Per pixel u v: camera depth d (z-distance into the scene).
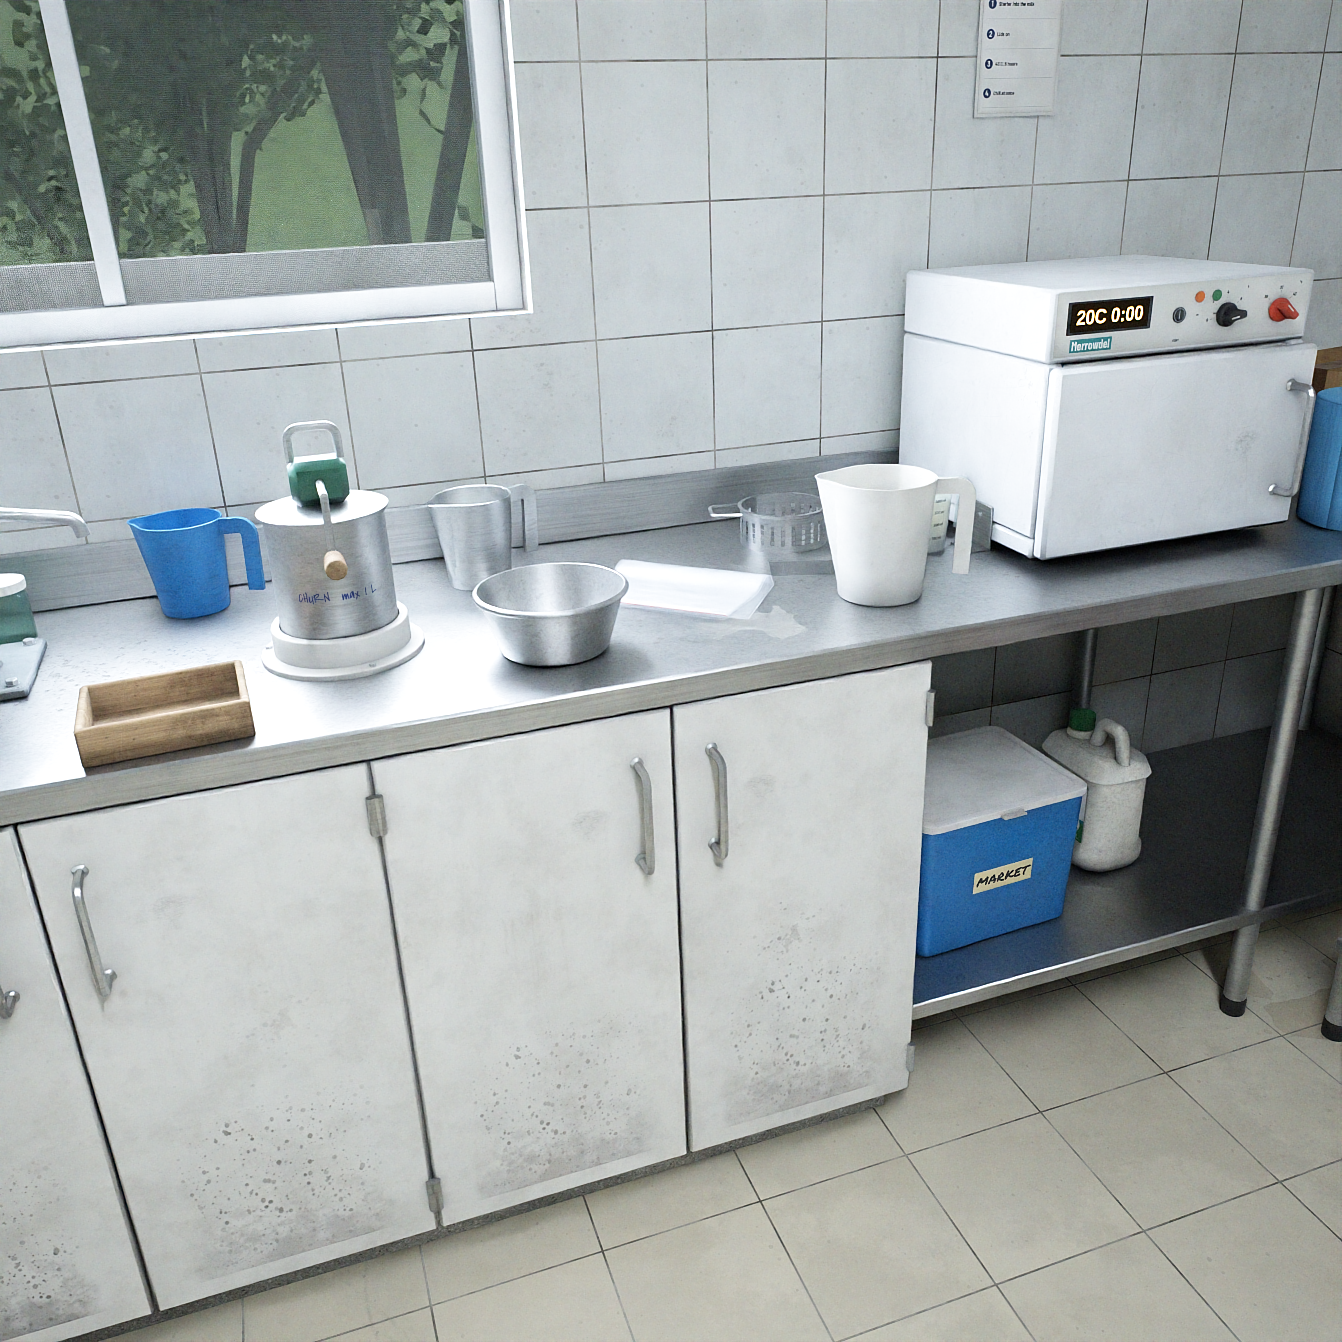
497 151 1.796
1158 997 2.185
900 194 1.970
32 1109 1.371
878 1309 1.616
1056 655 2.442
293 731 1.336
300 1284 1.685
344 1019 1.467
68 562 1.728
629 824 1.502
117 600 1.771
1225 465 1.774
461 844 1.432
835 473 1.662
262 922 1.382
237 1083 1.449
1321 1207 1.744
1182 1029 2.104
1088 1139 1.879
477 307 1.868
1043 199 2.059
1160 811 2.353
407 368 1.809
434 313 1.850
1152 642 2.517
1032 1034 2.106
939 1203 1.775
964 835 1.870
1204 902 2.066
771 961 1.664
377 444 1.835
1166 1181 1.798
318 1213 1.561
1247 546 1.822
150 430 1.721
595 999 1.585
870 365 2.065
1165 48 2.033
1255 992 2.188
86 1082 1.384
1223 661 2.607
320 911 1.402
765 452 2.058
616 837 1.503
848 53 1.857
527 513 1.813
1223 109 2.113
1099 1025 2.121
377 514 1.463
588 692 1.412
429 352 1.811
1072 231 2.101
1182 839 2.255
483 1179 1.634
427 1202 1.616
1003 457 1.774
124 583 1.764
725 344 1.963
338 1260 1.698
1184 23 2.028
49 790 1.241
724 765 1.468
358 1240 1.600
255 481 1.795
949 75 1.924
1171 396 1.695
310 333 1.745
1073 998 2.191
